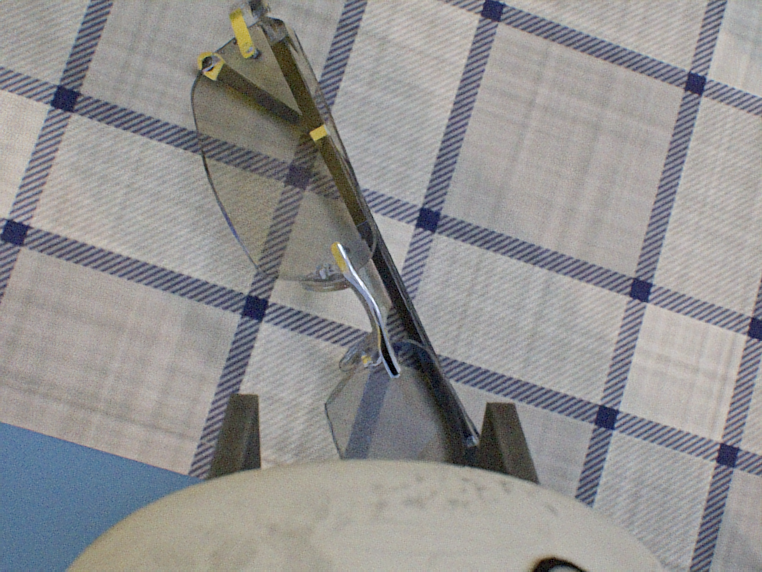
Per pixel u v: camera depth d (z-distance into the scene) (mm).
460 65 156
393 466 65
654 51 162
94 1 148
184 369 144
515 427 92
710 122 162
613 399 154
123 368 142
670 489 154
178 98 148
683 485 155
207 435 143
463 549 55
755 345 159
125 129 146
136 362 143
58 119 145
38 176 143
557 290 155
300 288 148
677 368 157
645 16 163
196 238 146
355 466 65
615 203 158
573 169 157
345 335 148
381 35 155
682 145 161
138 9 149
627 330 156
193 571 54
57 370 141
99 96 146
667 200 160
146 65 148
